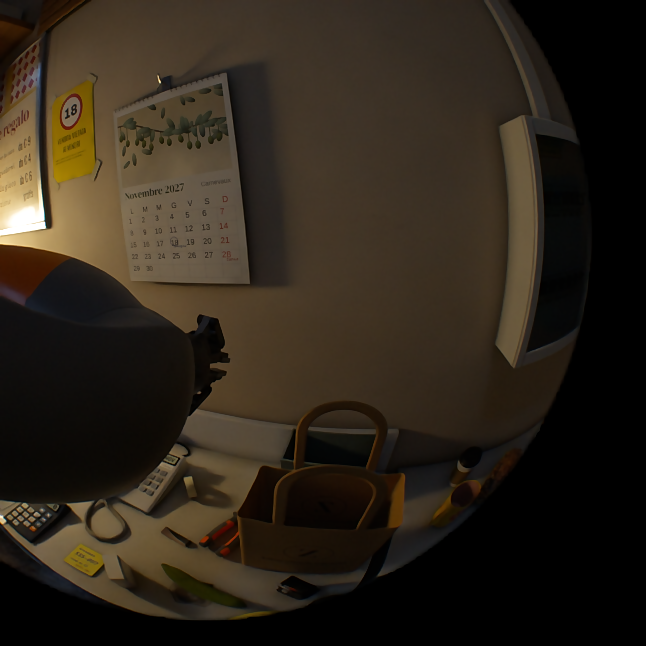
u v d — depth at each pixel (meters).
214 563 0.293
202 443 0.667
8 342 0.062
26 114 0.845
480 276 0.364
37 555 0.228
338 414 0.514
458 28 0.298
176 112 0.573
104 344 0.089
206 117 0.545
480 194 0.351
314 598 0.125
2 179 0.962
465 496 0.205
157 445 0.101
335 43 0.427
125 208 0.665
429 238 0.408
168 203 0.610
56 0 0.728
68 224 0.796
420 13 0.332
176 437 0.122
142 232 0.651
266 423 0.584
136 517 0.424
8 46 0.857
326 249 0.496
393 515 0.207
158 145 0.602
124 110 0.632
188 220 0.594
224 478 0.549
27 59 0.831
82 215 0.762
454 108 0.350
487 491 0.145
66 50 0.734
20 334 0.066
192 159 0.571
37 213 0.857
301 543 0.222
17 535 0.271
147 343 0.107
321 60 0.446
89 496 0.076
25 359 0.063
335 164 0.469
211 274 0.587
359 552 0.182
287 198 0.516
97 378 0.080
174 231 0.612
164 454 0.114
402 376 0.448
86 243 0.769
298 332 0.538
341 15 0.408
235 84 0.527
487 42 0.269
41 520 0.344
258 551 0.258
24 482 0.052
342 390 0.507
